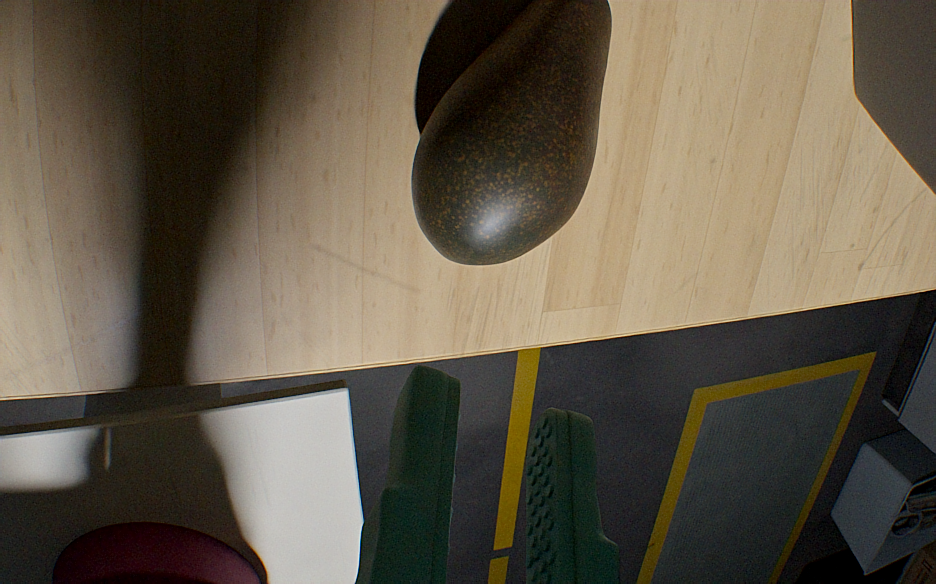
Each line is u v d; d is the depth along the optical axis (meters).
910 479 2.050
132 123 0.242
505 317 0.350
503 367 1.497
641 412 1.728
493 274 0.337
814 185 0.394
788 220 0.398
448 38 0.279
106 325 0.271
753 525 2.195
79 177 0.241
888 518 2.101
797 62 0.351
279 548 0.488
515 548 1.783
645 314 0.386
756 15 0.329
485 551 1.744
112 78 0.231
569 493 0.158
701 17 0.318
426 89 0.285
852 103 0.379
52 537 0.406
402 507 0.136
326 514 0.491
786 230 0.401
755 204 0.382
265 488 0.460
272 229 0.284
